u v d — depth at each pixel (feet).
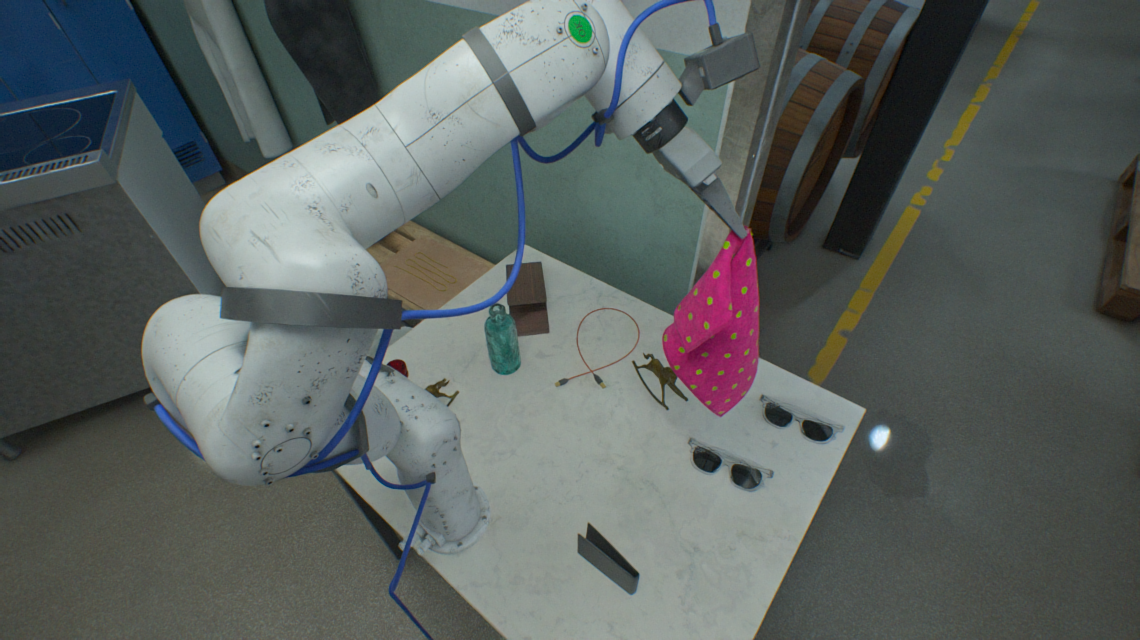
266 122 6.745
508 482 2.973
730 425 3.146
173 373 1.213
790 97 5.237
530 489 2.936
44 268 4.762
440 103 1.195
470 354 3.656
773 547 2.645
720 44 1.544
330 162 1.168
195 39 7.348
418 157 1.241
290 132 7.132
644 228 3.968
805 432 3.074
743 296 1.957
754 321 2.068
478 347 3.697
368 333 1.159
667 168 1.773
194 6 6.156
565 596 2.543
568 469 3.007
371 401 1.831
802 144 5.201
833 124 6.054
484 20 3.776
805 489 2.845
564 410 3.289
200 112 9.084
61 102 5.518
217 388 1.152
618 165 3.769
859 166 6.821
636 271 4.309
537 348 3.659
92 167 4.343
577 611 2.495
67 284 4.932
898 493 5.136
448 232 5.949
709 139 3.189
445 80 1.185
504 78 1.174
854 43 6.488
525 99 1.211
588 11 1.271
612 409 3.273
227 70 6.814
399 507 2.907
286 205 1.109
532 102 1.221
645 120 1.575
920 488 5.158
